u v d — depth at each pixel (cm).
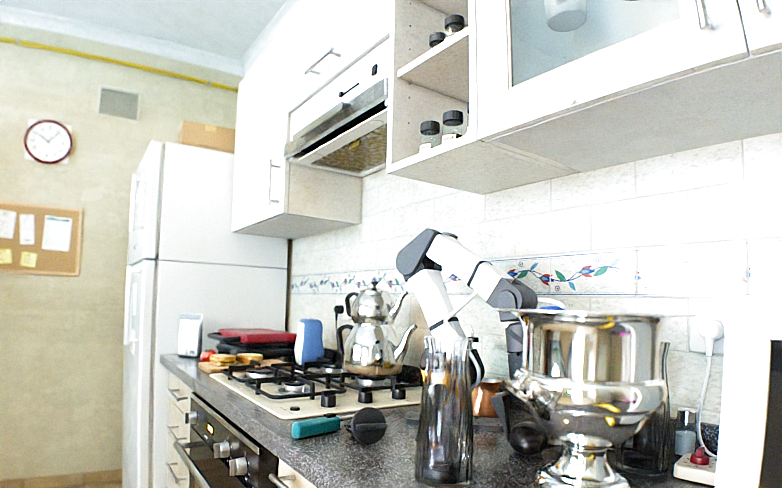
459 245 94.3
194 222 201.3
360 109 115.7
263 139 177.4
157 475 191.1
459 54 94.3
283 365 142.1
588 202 97.1
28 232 239.1
